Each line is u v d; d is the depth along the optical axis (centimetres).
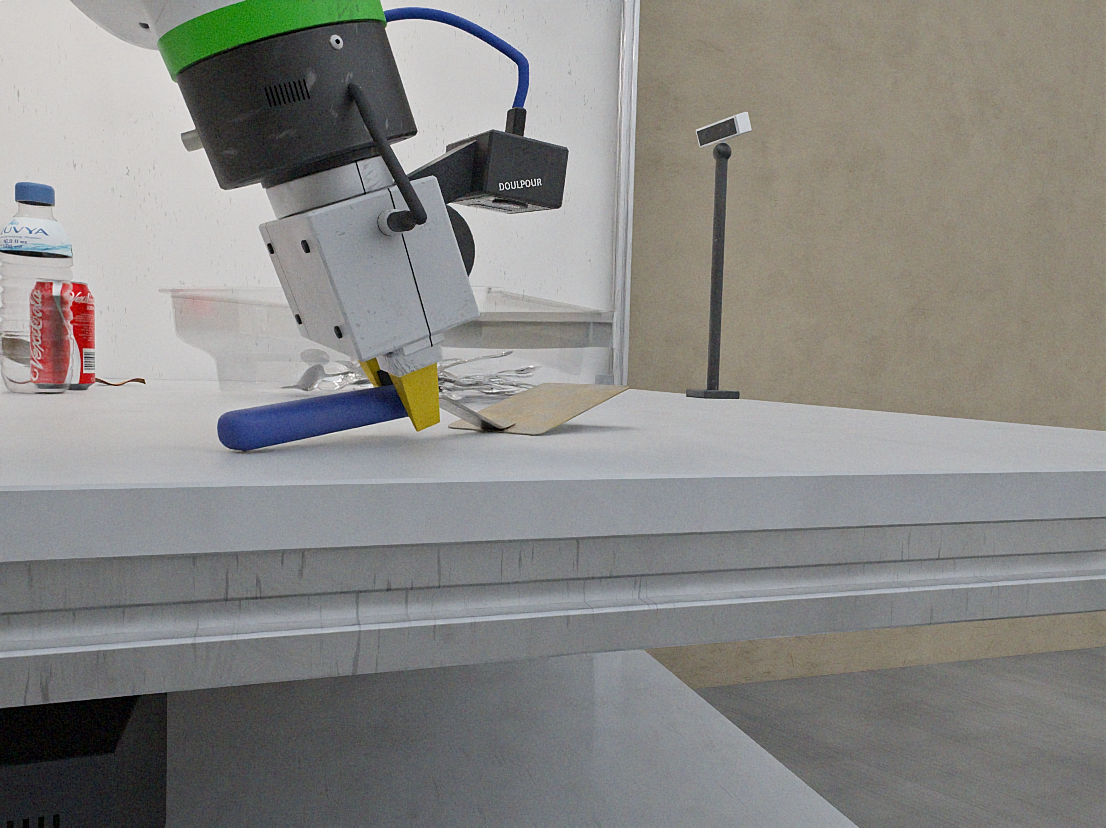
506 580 32.6
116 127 138.9
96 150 138.4
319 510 29.2
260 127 36.1
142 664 28.7
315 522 29.2
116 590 28.3
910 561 38.7
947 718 186.3
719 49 190.6
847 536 37.4
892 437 56.2
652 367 190.6
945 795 152.4
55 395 81.3
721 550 35.5
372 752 112.0
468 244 42.0
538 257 162.6
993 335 221.3
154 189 140.8
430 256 37.8
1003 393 223.7
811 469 36.4
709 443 47.9
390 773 106.5
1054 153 223.6
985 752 170.3
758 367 199.5
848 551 37.5
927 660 221.5
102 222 139.3
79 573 28.0
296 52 35.4
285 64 35.4
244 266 146.5
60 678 28.0
